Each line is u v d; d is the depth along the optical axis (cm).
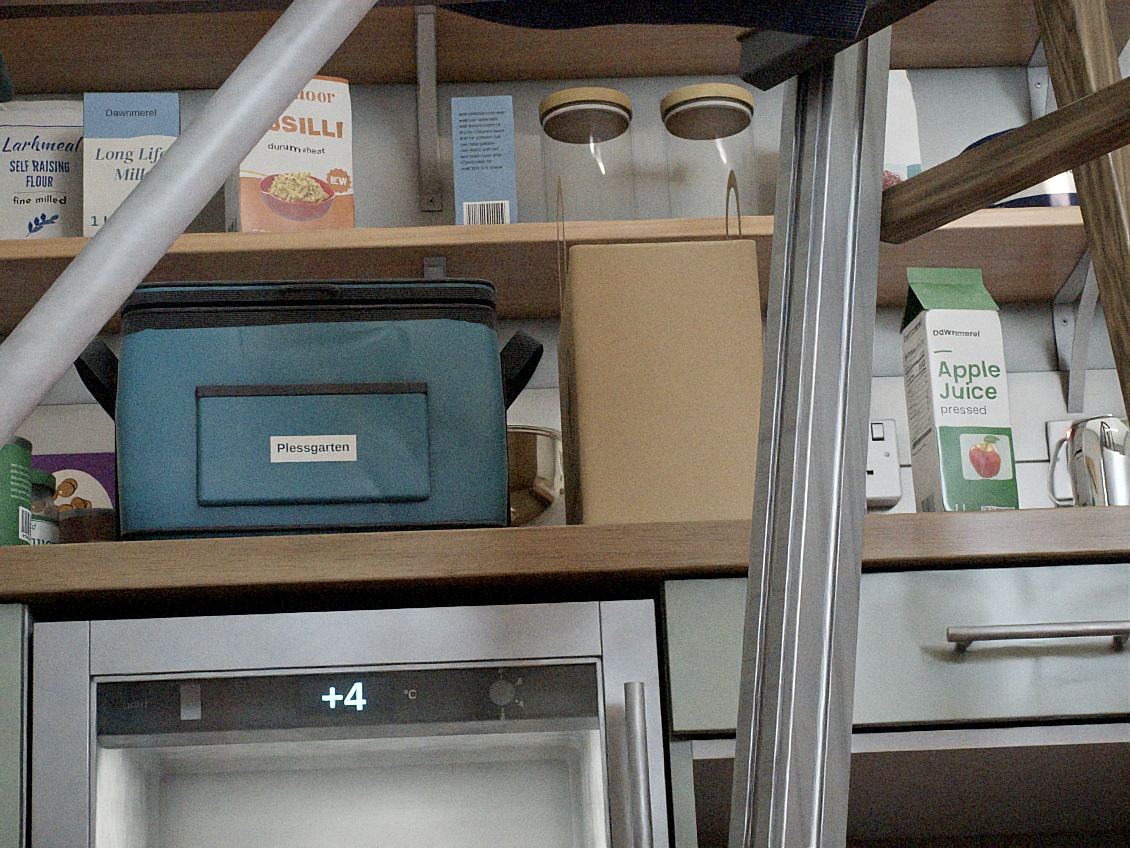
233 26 275.0
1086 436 224.2
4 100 109.3
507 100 272.7
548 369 282.1
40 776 210.6
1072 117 155.4
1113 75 185.2
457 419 222.1
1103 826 265.3
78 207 273.4
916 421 227.0
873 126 167.9
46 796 210.2
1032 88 292.9
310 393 221.0
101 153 265.7
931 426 223.4
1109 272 182.8
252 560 213.6
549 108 270.3
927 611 216.3
